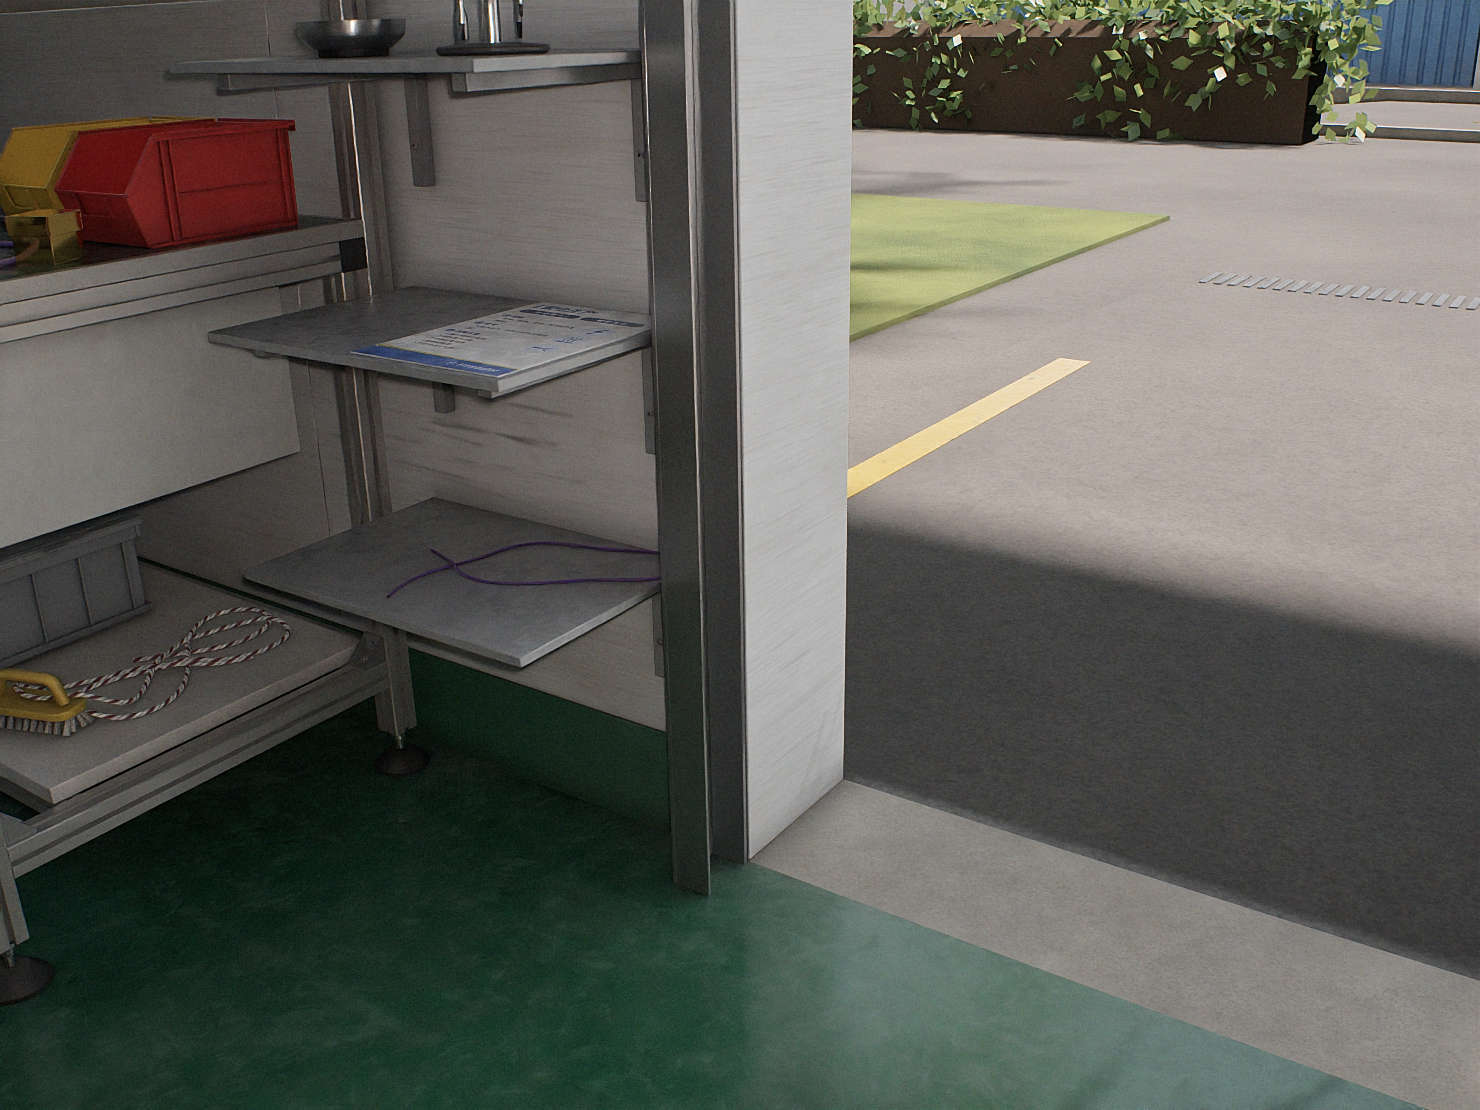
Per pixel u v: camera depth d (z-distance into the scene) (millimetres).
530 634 1453
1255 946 1568
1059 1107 1342
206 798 1910
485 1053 1428
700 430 1560
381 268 1763
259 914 1658
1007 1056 1411
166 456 1607
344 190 1719
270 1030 1463
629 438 1643
